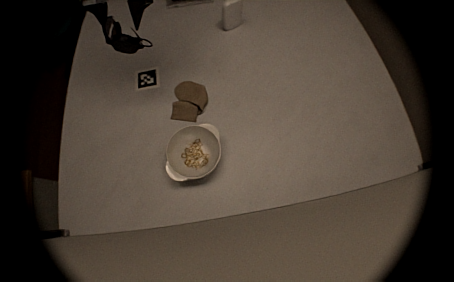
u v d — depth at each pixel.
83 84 0.577
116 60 0.603
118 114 0.546
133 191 0.484
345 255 0.109
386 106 0.565
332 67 0.603
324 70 0.598
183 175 0.439
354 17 0.684
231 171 0.501
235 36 0.633
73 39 1.543
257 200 0.481
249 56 0.609
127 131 0.531
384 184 0.446
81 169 0.498
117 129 0.532
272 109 0.555
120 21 0.659
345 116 0.552
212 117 0.545
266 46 0.622
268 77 0.586
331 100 0.566
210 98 0.563
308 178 0.498
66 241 0.345
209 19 0.657
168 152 0.454
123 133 0.529
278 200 0.481
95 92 0.568
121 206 0.472
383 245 0.104
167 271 0.140
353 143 0.527
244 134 0.532
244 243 0.193
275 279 0.100
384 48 1.004
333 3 0.704
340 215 0.230
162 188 0.487
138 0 0.308
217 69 0.593
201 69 0.592
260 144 0.524
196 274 0.127
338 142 0.528
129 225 0.459
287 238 0.181
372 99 0.571
